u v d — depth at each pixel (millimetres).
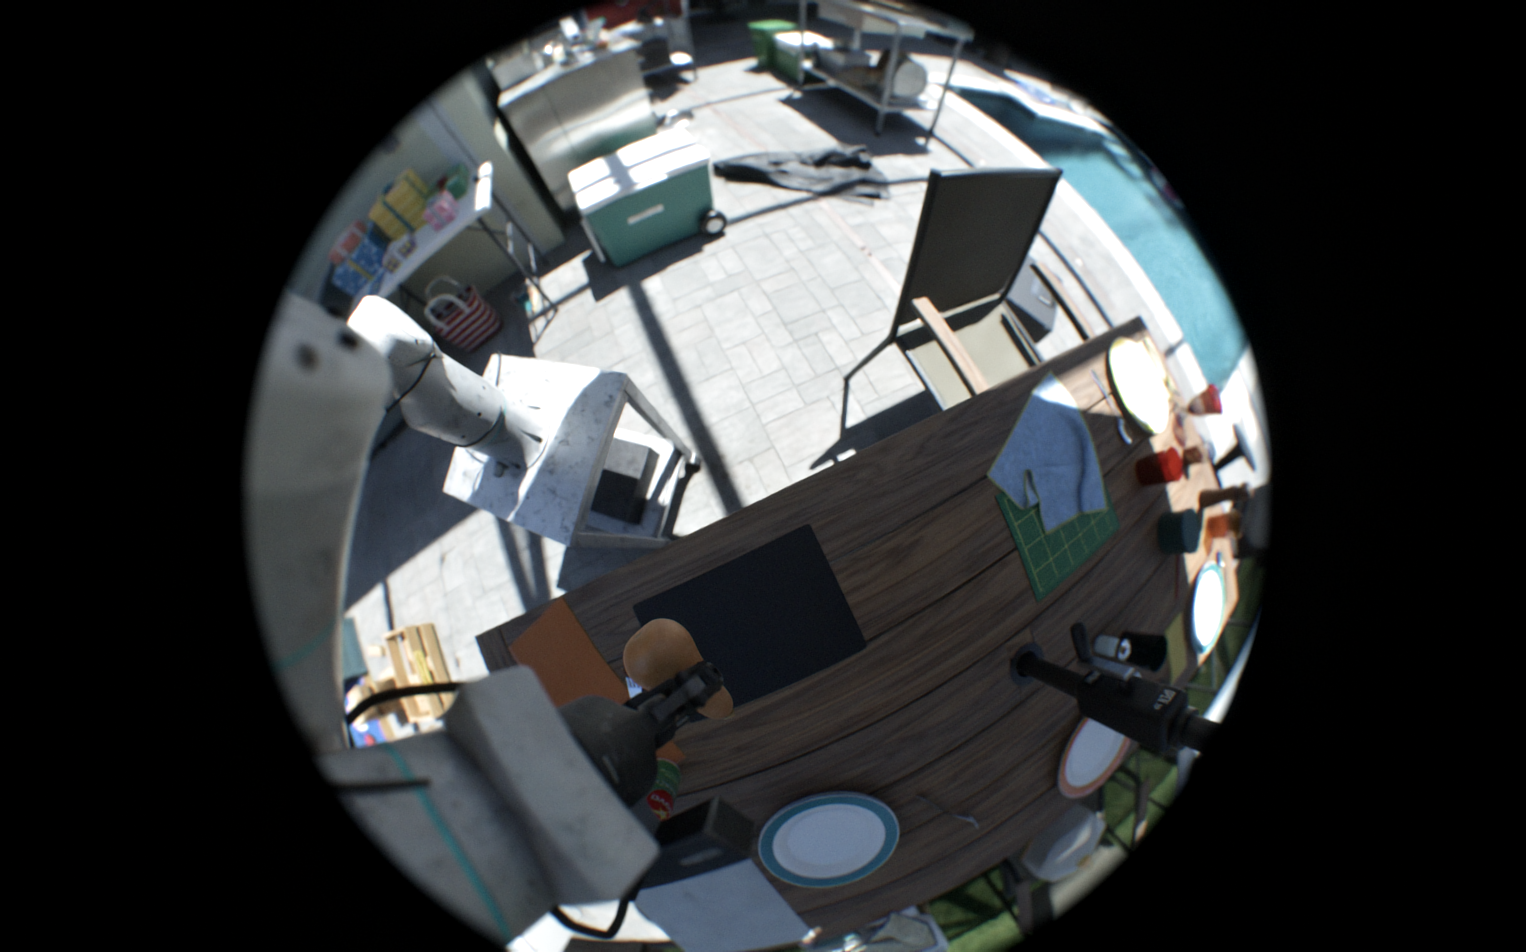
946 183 478
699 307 1449
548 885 67
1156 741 179
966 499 548
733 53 2046
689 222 1413
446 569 1340
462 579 1328
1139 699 226
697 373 1399
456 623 1299
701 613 542
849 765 492
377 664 1283
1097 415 554
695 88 1875
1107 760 425
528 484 619
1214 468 723
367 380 57
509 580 1319
